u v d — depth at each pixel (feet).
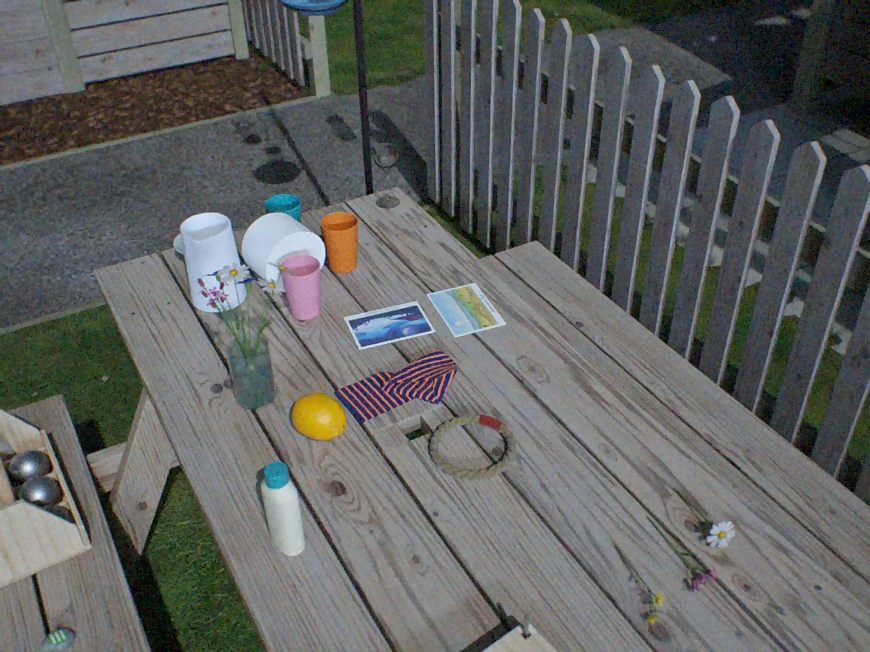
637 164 7.470
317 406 4.619
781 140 12.828
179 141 13.112
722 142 6.538
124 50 14.753
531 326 5.512
